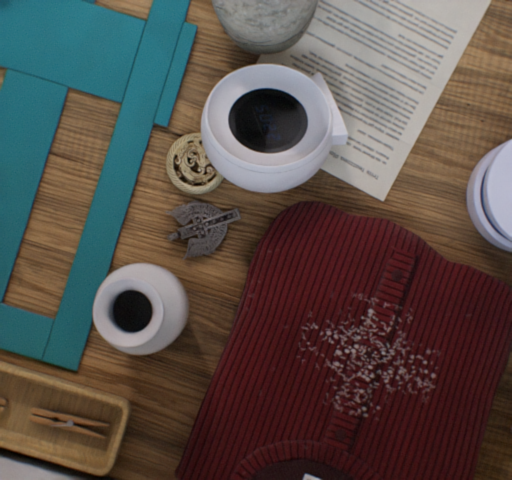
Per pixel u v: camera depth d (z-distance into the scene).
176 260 0.946
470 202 0.929
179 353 0.943
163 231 0.947
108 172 0.944
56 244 0.947
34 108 0.947
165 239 0.947
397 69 0.950
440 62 0.950
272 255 0.898
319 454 0.885
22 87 0.948
